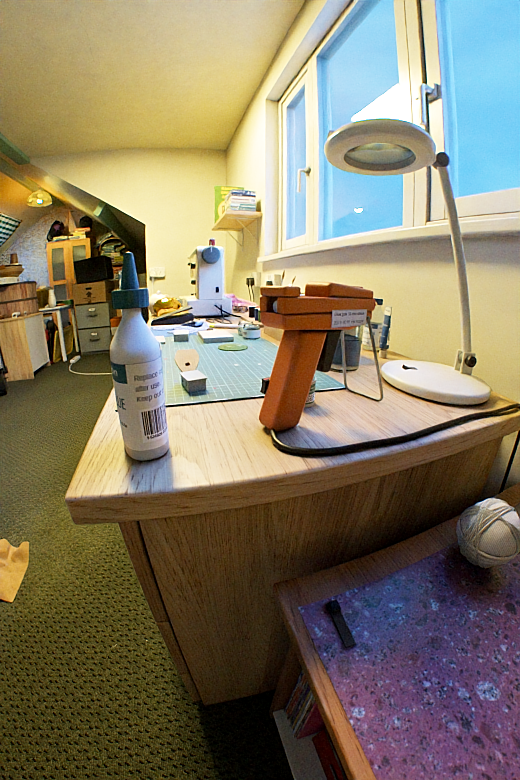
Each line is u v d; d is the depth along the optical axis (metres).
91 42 0.801
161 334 0.780
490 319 0.416
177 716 0.444
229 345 0.600
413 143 0.249
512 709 0.102
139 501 0.192
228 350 0.577
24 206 3.524
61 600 0.697
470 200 0.466
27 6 0.534
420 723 0.112
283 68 0.962
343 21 0.613
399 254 0.618
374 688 0.142
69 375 2.876
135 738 0.385
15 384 2.604
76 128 1.552
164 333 0.795
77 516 0.184
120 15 0.685
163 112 1.547
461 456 0.329
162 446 0.231
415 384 0.359
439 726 0.107
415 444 0.249
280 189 1.427
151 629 0.659
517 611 0.168
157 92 1.303
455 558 0.241
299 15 0.720
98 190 2.124
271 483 0.215
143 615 0.699
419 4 0.367
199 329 0.811
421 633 0.176
